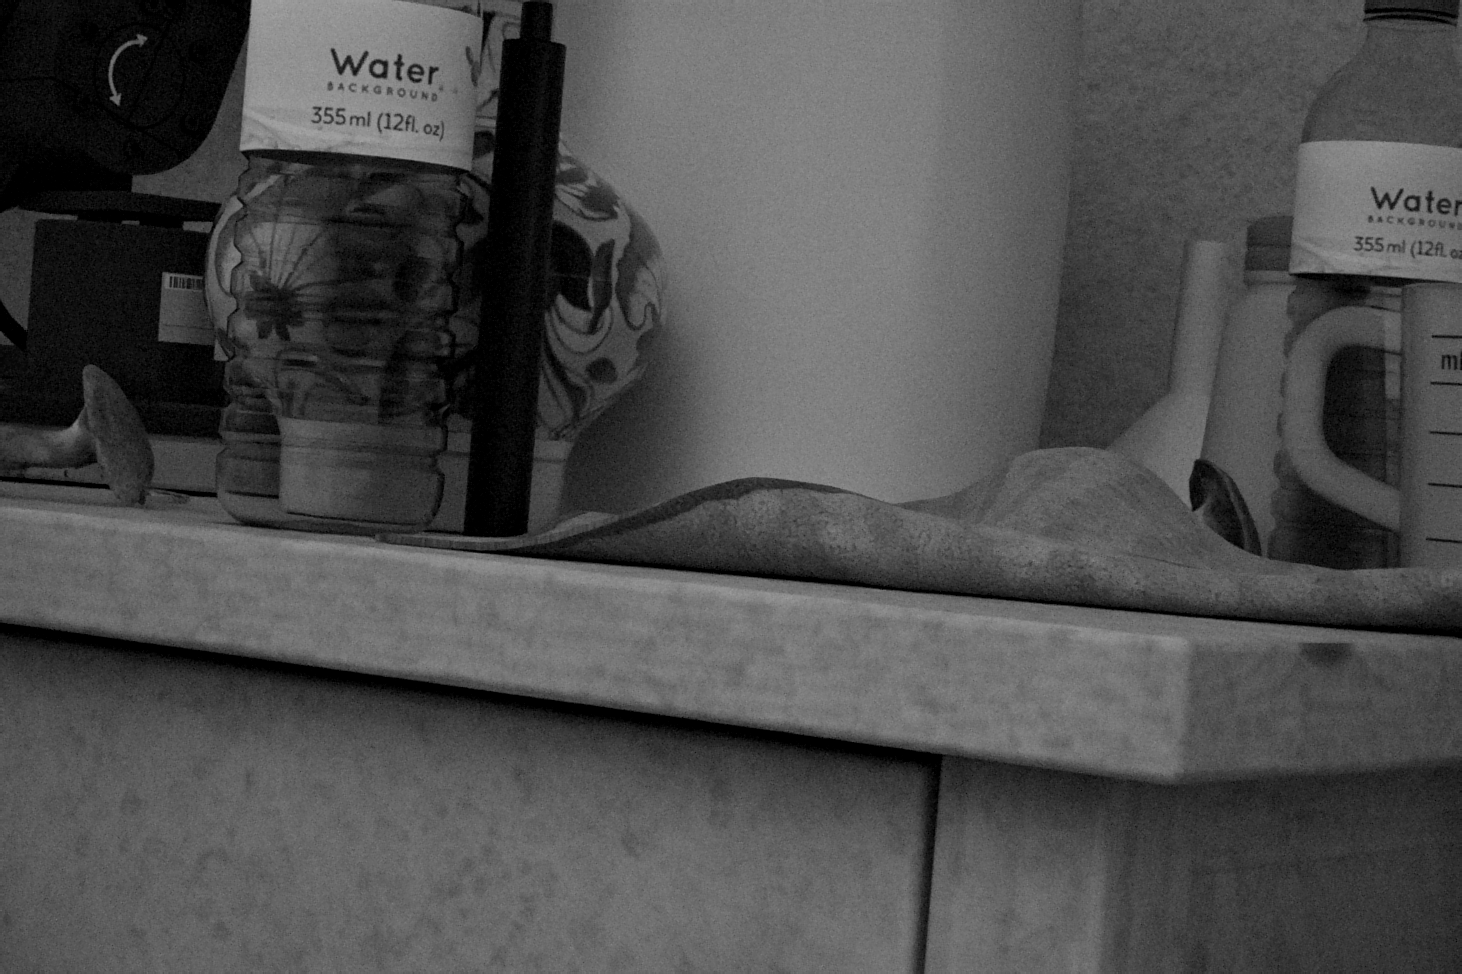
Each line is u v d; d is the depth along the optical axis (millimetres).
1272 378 1019
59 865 848
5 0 1103
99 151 1101
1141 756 652
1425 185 956
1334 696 699
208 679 821
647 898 744
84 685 845
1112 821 680
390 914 786
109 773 839
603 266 891
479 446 860
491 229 861
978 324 976
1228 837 742
